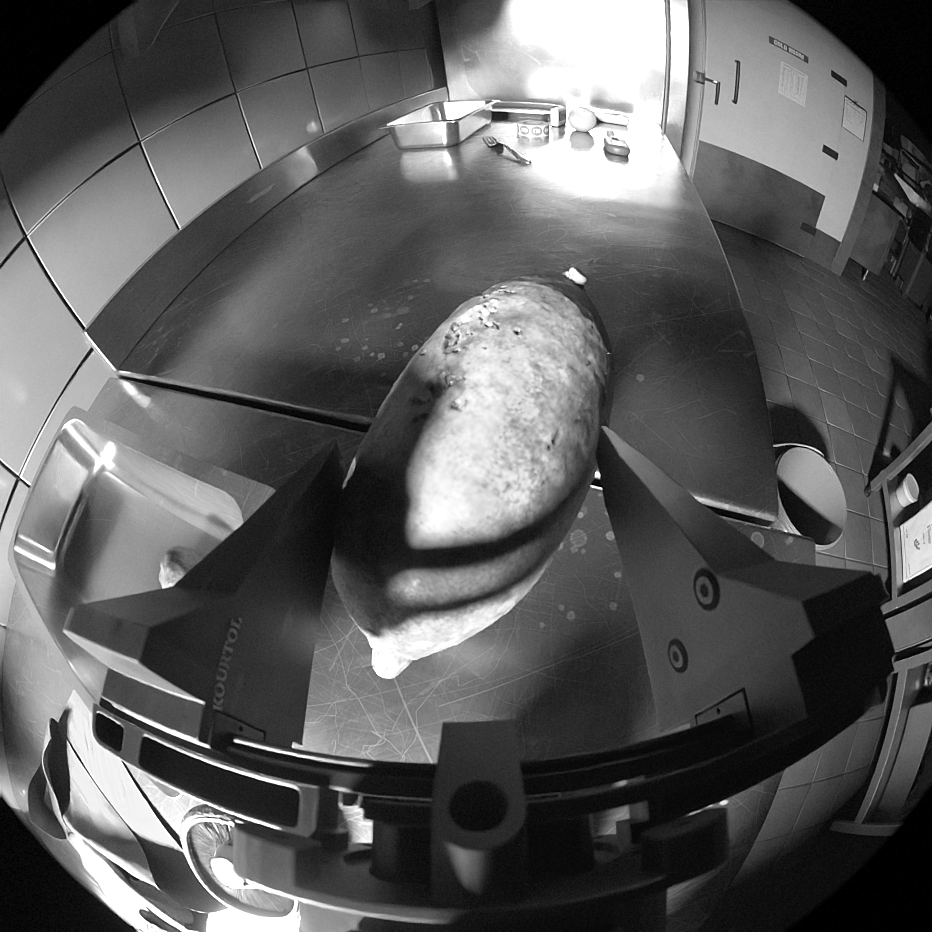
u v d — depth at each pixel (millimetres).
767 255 1838
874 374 1293
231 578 64
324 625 202
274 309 356
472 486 93
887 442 1089
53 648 129
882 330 1478
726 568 59
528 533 98
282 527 78
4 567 208
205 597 57
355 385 287
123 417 313
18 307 187
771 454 226
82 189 204
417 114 650
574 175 478
